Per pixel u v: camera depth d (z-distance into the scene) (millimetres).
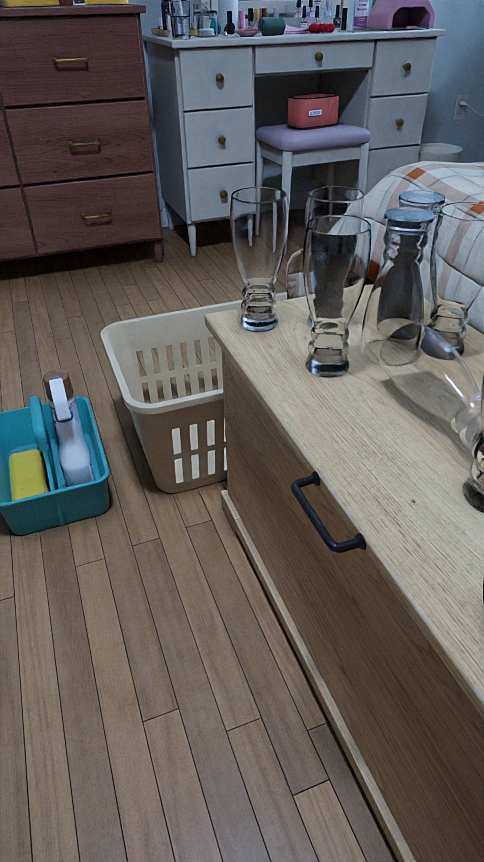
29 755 841
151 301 2075
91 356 1766
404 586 516
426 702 571
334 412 729
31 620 1023
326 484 627
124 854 743
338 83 2459
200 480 1275
